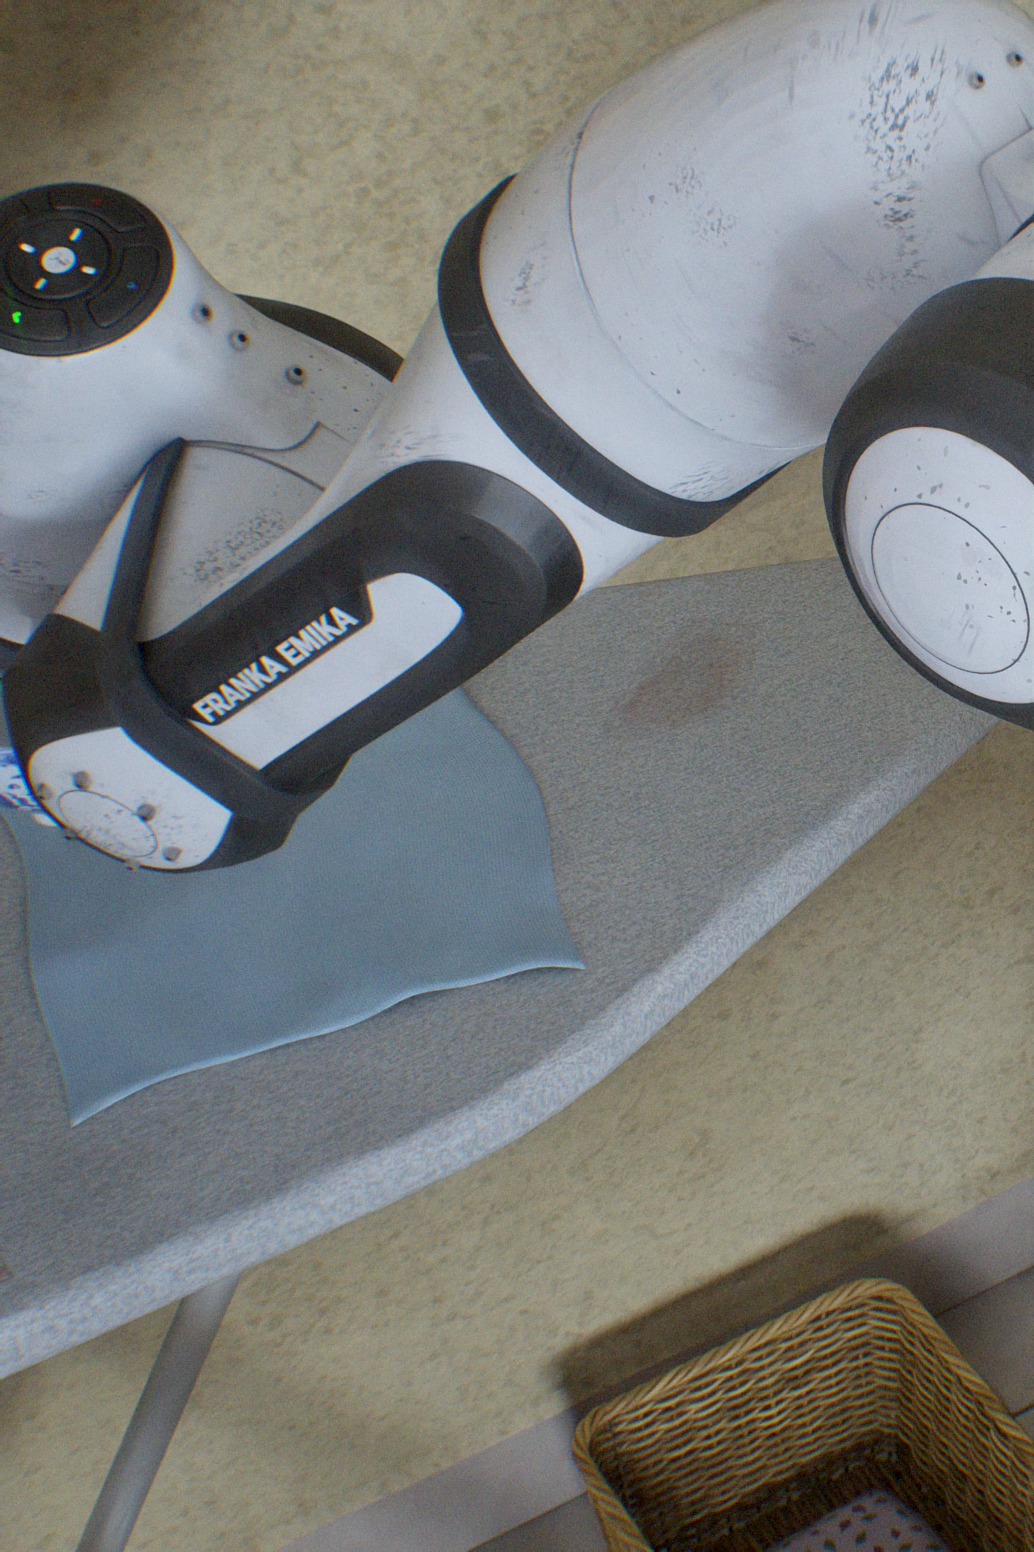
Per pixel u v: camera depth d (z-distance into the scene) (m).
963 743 1.427
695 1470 2.036
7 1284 1.159
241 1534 1.949
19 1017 1.272
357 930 1.309
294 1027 1.263
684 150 0.760
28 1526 1.840
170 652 0.896
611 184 0.780
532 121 1.538
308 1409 1.924
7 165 1.393
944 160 0.735
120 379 0.950
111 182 1.427
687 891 1.327
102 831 0.952
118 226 0.959
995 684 0.690
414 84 1.490
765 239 0.748
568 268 0.794
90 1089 1.238
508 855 1.345
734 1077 1.986
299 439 0.974
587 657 1.455
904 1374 2.066
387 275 1.537
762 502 1.750
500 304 0.813
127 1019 1.270
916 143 0.733
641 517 0.832
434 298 1.559
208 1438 1.887
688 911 1.317
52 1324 1.154
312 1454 1.947
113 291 0.945
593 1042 1.262
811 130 0.734
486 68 1.508
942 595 0.676
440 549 0.828
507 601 0.838
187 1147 1.214
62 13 1.371
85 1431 1.826
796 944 1.954
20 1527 1.836
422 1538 2.039
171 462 0.969
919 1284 2.198
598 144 0.790
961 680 0.698
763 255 0.750
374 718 0.888
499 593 0.836
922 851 1.975
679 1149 1.992
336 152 1.485
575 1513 2.100
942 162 0.735
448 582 0.835
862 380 0.687
